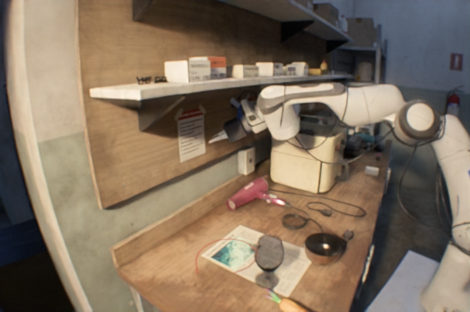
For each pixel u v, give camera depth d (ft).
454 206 1.790
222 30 2.999
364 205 3.396
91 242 2.041
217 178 3.503
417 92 9.021
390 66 9.392
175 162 2.725
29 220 4.450
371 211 3.231
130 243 2.346
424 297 2.113
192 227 3.004
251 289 2.079
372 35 6.723
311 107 6.129
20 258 3.347
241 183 3.936
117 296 2.318
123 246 2.277
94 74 1.821
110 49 1.891
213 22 2.842
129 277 2.155
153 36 2.214
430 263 2.657
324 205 3.459
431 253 5.931
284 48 4.464
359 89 2.286
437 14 7.784
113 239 2.239
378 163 4.946
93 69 1.805
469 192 1.686
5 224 6.987
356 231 2.830
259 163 4.379
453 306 1.797
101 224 2.116
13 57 1.637
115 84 1.994
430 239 6.520
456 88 8.083
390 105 2.130
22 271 3.347
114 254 2.195
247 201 3.429
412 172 9.810
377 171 4.497
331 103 2.287
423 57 8.552
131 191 2.295
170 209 2.840
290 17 3.792
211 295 2.011
